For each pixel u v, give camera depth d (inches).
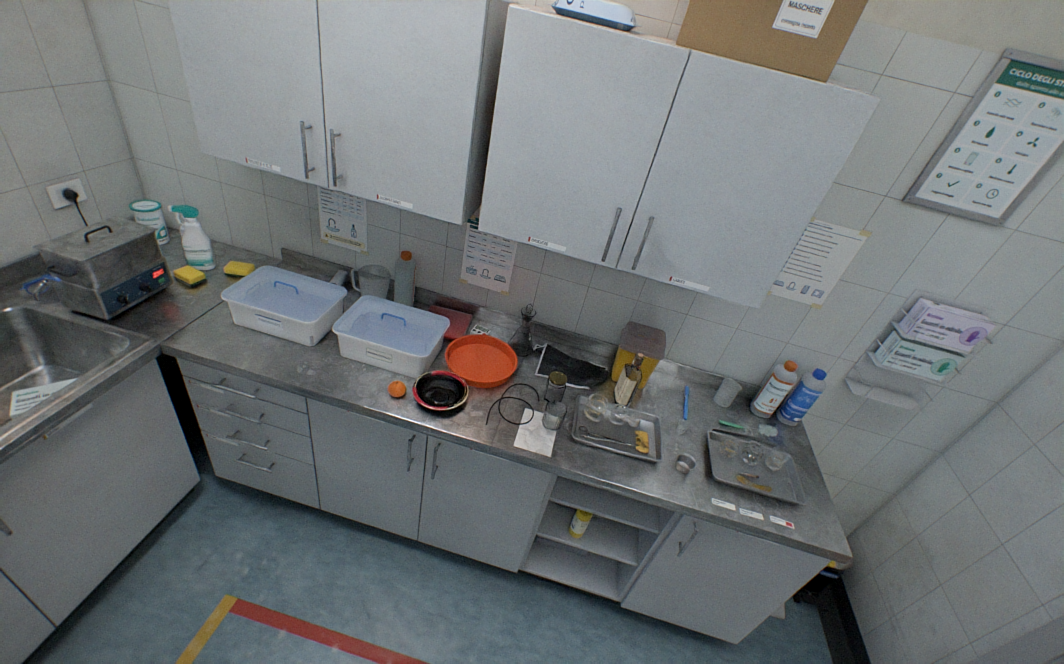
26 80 60.47
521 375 70.35
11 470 49.27
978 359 65.66
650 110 45.85
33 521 53.12
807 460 67.82
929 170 54.09
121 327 62.07
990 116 50.37
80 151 68.96
